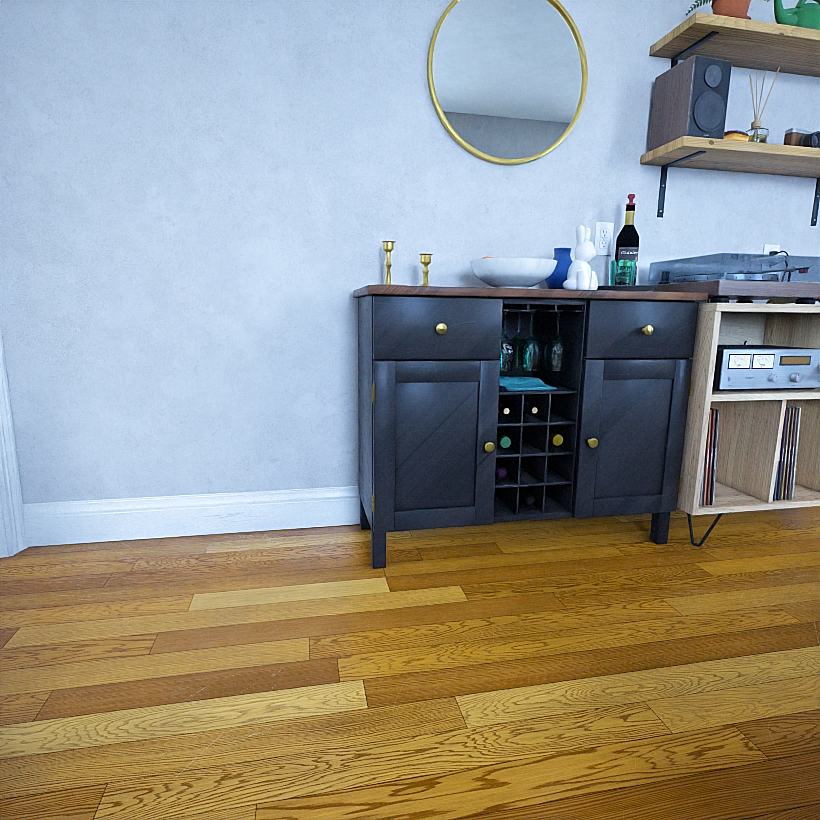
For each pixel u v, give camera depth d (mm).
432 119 1707
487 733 954
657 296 1548
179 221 1611
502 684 1081
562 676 1107
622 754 912
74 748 910
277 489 1819
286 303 1716
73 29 1472
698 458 1632
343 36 1612
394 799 823
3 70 1456
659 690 1070
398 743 930
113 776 857
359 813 799
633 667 1139
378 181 1707
